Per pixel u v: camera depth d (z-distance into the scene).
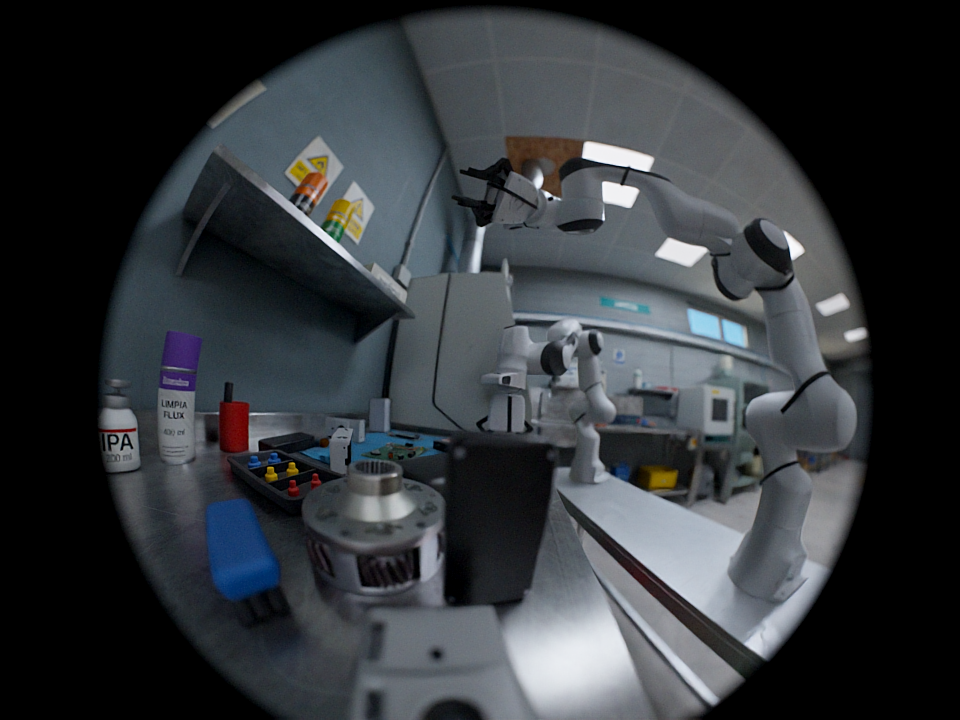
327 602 0.071
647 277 2.230
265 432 0.346
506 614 0.091
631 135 0.606
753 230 0.118
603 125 0.612
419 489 0.191
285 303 0.378
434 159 0.882
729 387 1.673
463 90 0.501
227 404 0.206
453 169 1.189
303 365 0.473
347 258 0.349
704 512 1.338
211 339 0.204
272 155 0.154
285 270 0.334
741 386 1.480
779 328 0.149
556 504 0.269
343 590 0.086
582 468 0.877
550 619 0.085
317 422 0.521
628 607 0.525
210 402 0.213
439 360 0.879
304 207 0.247
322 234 0.267
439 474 0.242
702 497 1.584
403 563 0.101
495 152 1.028
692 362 2.168
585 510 0.588
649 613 0.524
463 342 0.869
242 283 0.246
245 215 0.143
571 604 0.096
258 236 0.202
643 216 1.321
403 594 0.099
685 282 2.012
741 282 0.202
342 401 0.647
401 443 0.573
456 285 0.894
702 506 1.469
